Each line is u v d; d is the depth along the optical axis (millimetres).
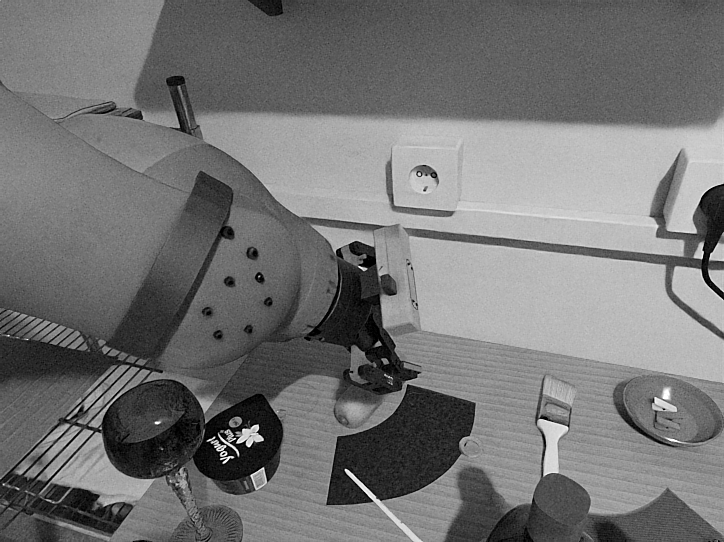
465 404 672
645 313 664
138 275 215
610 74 521
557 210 614
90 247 202
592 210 609
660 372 696
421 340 785
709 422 607
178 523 564
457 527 537
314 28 597
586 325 706
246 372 754
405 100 609
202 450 572
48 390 669
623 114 538
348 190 711
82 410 996
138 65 710
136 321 222
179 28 656
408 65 584
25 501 1416
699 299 628
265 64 644
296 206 726
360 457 616
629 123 541
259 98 675
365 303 415
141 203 212
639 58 504
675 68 499
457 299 757
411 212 666
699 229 537
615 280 652
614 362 726
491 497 561
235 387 730
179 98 645
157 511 578
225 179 272
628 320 679
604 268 647
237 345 275
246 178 291
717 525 520
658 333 675
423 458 608
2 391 674
